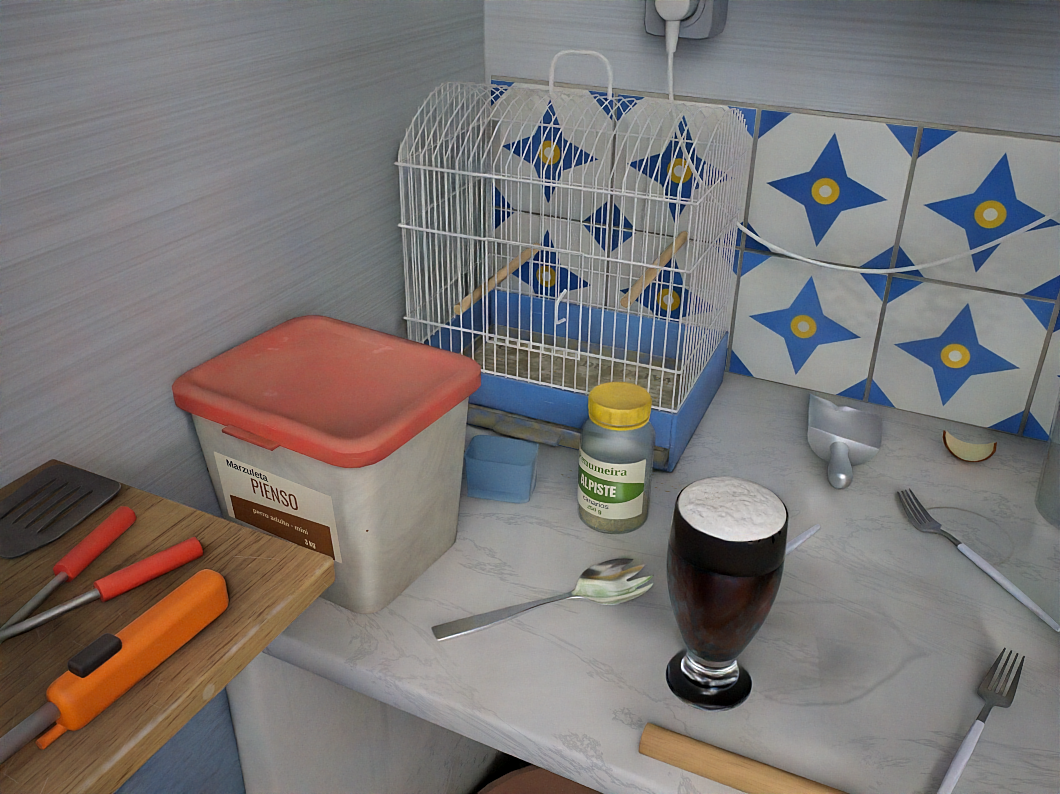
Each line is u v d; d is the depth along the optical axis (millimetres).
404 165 929
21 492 647
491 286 1033
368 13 913
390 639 751
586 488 858
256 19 785
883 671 727
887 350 1046
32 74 619
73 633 540
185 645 533
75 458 720
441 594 798
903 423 1049
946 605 792
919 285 1001
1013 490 939
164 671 515
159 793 893
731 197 966
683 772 644
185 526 627
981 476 960
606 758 654
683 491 653
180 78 728
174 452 812
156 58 704
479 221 1203
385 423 702
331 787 1069
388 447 689
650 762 651
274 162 842
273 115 828
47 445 694
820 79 969
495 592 801
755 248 1064
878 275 1015
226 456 759
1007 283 962
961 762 640
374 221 999
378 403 735
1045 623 774
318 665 749
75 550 583
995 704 689
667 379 1112
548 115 1106
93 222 687
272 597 568
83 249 684
